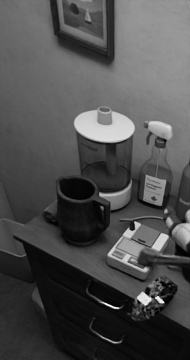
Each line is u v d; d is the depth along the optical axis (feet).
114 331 3.383
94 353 3.994
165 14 2.550
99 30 2.864
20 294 5.629
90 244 2.926
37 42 3.289
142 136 3.368
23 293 5.648
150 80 2.935
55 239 2.929
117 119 2.836
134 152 3.563
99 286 2.850
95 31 2.888
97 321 3.435
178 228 1.509
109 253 2.678
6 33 3.411
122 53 2.910
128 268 2.666
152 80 2.925
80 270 2.734
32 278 5.681
